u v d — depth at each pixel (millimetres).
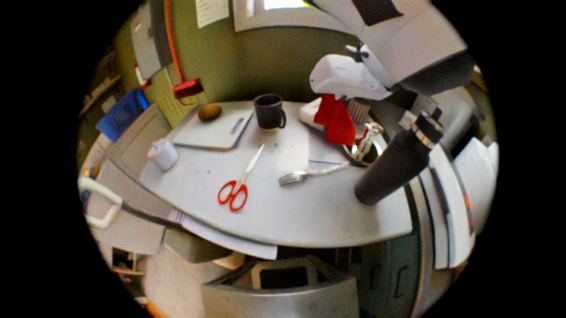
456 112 114
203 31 296
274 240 184
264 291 193
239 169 280
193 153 311
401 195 221
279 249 779
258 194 241
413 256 126
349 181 259
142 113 507
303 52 410
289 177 255
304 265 592
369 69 120
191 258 250
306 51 404
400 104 477
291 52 416
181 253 242
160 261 451
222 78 533
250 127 382
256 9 270
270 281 455
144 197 542
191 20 218
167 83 508
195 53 389
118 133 316
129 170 418
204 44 358
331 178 266
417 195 185
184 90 525
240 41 374
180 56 378
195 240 306
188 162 289
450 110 138
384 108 427
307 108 370
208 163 289
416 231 162
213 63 456
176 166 277
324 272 338
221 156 305
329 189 248
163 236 656
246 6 225
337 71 145
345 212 213
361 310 196
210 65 463
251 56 440
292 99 615
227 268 627
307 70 477
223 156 305
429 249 82
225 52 414
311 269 569
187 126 381
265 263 606
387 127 351
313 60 433
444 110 165
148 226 503
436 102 191
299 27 316
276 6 257
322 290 176
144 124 551
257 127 381
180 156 303
